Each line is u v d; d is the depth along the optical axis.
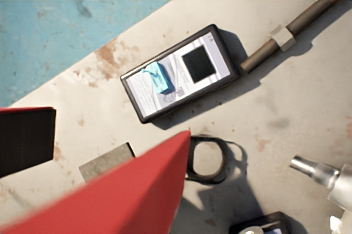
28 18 1.454
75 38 1.386
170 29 0.342
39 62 1.460
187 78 0.316
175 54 0.318
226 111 0.332
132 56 0.360
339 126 0.300
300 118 0.310
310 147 0.310
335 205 0.308
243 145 0.330
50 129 0.109
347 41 0.290
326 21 0.294
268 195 0.327
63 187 0.410
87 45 1.371
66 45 1.404
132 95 0.337
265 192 0.328
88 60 0.379
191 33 0.335
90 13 1.350
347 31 0.289
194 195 0.353
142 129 0.365
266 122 0.320
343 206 0.251
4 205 0.445
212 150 0.341
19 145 0.096
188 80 0.316
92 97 0.382
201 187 0.350
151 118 0.334
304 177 0.314
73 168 0.402
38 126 0.103
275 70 0.312
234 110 0.329
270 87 0.316
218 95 0.333
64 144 0.402
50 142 0.111
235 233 0.320
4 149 0.090
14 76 1.514
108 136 0.381
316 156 0.309
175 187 0.075
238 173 0.335
